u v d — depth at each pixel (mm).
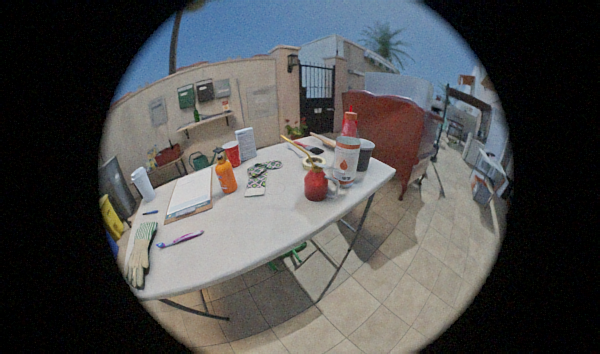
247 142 652
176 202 404
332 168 382
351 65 2950
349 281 784
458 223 968
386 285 703
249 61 1765
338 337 446
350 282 776
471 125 4370
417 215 1210
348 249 989
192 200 422
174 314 350
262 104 2312
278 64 1983
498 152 1204
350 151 407
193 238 296
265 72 2030
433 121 941
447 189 1509
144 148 1246
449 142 3953
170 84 1160
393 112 1129
